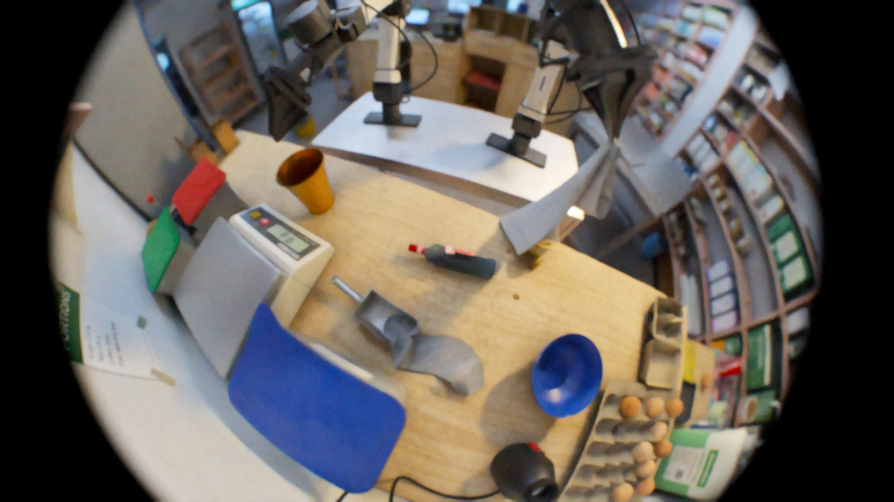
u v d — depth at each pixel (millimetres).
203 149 438
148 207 346
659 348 289
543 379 288
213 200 357
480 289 372
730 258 546
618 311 348
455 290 369
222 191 368
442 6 3505
